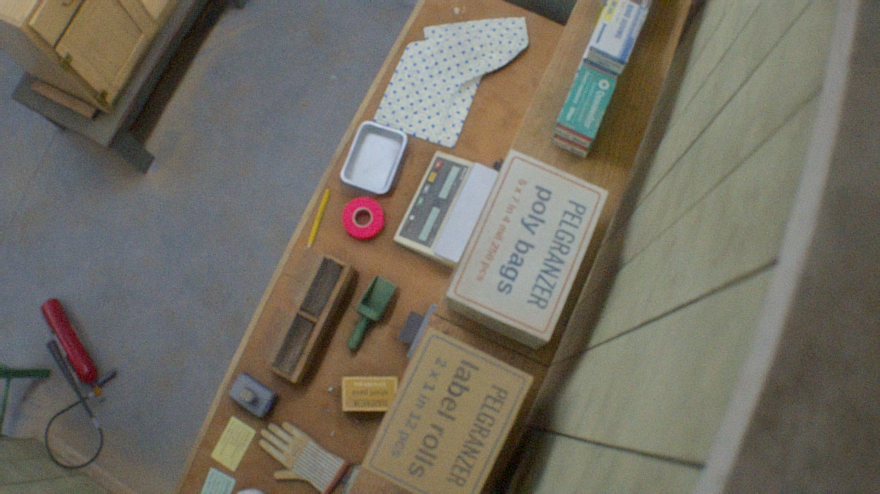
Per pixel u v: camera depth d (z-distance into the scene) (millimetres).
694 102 1004
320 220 1891
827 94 378
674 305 633
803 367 320
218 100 2949
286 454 1734
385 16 3035
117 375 2676
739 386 346
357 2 3054
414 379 891
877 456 309
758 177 523
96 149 2905
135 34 2390
